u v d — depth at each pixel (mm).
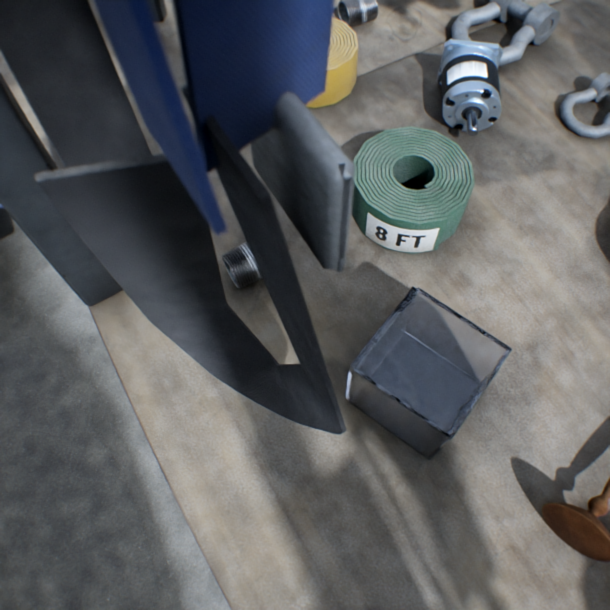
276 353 446
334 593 369
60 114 235
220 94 124
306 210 161
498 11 591
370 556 379
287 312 201
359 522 389
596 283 466
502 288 466
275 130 152
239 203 152
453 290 466
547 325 450
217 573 376
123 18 78
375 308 461
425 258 480
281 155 157
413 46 597
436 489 398
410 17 620
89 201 160
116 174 148
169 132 95
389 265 478
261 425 422
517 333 448
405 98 562
